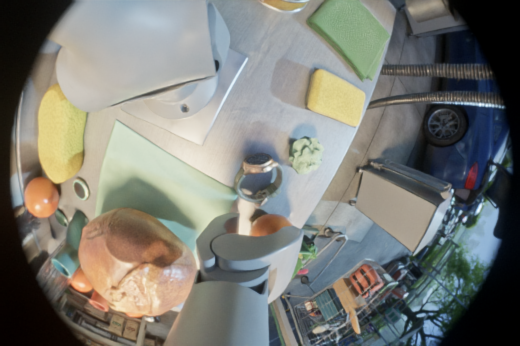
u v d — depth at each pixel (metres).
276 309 1.512
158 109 0.161
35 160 0.113
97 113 0.156
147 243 0.150
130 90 0.071
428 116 1.440
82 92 0.053
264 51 0.190
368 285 0.833
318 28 0.182
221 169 0.231
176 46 0.060
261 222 0.229
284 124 0.230
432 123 1.390
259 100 0.212
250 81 0.200
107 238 0.122
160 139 0.197
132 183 0.202
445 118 1.218
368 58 0.210
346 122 0.229
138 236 0.146
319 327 0.908
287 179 0.260
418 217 0.761
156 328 1.782
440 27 0.612
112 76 0.053
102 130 0.166
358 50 0.203
